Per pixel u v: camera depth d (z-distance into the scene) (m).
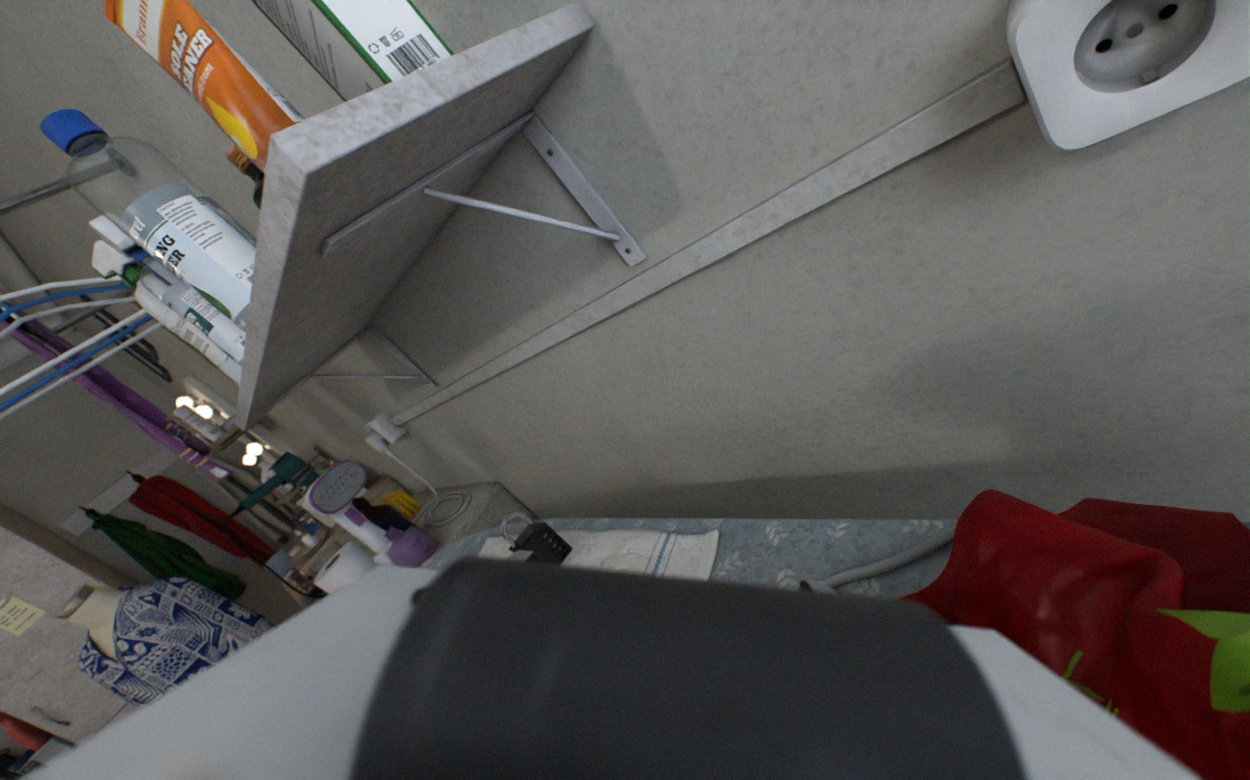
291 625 0.080
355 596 0.092
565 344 0.614
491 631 0.056
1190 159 0.245
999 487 0.450
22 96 0.857
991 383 0.381
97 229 0.514
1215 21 0.186
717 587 0.066
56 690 2.088
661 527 0.514
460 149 0.335
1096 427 0.366
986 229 0.309
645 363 0.566
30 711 2.034
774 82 0.306
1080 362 0.339
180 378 2.248
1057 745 0.065
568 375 0.662
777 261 0.393
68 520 2.539
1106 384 0.341
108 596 1.342
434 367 0.848
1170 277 0.282
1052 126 0.227
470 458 1.104
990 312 0.343
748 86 0.315
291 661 0.071
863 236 0.348
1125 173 0.260
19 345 2.558
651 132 0.367
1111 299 0.304
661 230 0.425
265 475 1.986
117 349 0.921
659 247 0.439
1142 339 0.311
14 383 0.757
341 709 0.061
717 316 0.464
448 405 0.942
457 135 0.302
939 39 0.257
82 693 2.131
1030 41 0.211
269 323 0.347
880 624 0.059
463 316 0.682
